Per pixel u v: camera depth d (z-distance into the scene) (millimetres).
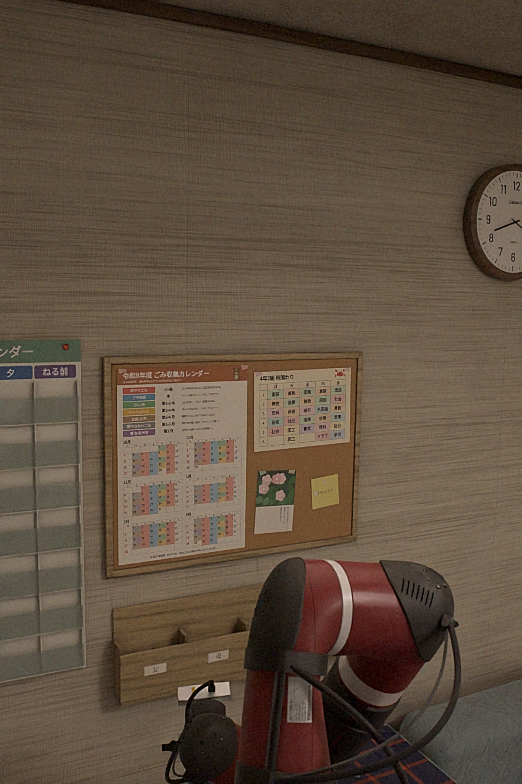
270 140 1614
